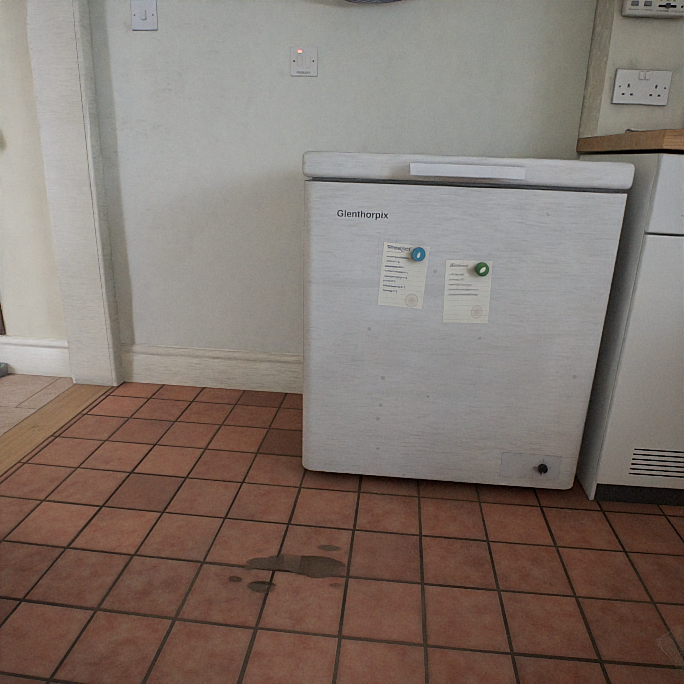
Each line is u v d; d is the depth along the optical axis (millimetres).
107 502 1376
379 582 1146
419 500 1431
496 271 1253
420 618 1057
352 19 1647
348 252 1273
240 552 1220
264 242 1894
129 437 1695
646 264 1218
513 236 1225
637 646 1002
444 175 1162
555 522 1354
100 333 1991
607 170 1158
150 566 1167
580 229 1206
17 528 1267
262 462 1583
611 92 1483
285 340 2003
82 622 1019
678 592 1134
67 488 1426
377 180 1234
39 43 1690
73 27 1666
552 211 1199
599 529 1331
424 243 1249
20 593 1079
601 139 1480
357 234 1258
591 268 1230
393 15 1633
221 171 1831
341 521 1337
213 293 1972
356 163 1204
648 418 1333
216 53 1715
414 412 1386
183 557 1198
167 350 2049
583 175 1166
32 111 1827
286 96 1736
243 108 1760
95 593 1088
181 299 1991
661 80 1453
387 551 1238
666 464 1368
